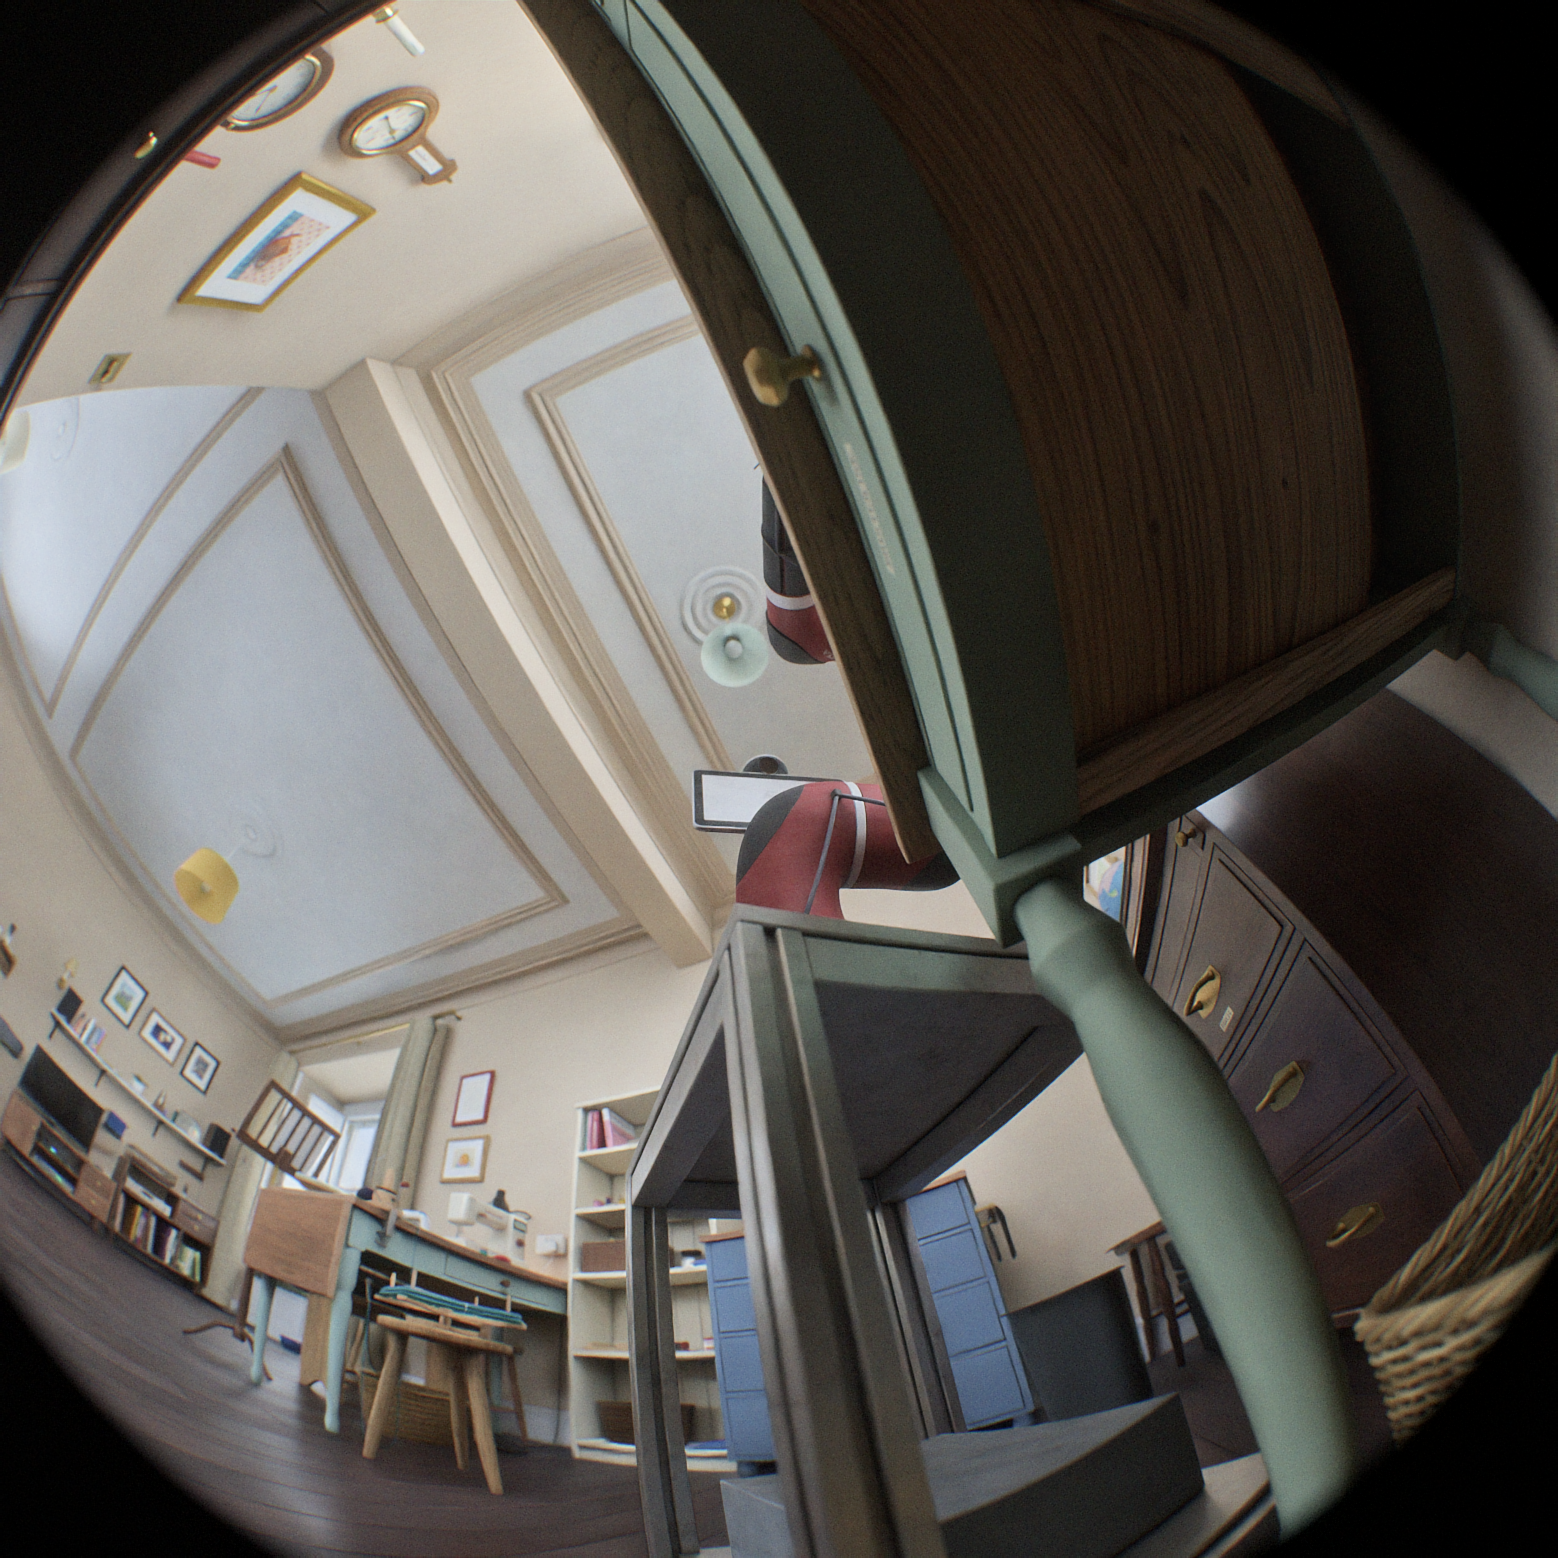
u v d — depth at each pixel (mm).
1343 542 251
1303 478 226
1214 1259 117
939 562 229
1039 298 180
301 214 426
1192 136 94
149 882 2618
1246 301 164
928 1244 1150
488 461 1859
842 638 367
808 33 79
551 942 3236
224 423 1407
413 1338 1414
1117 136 112
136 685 1920
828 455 303
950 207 154
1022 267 171
